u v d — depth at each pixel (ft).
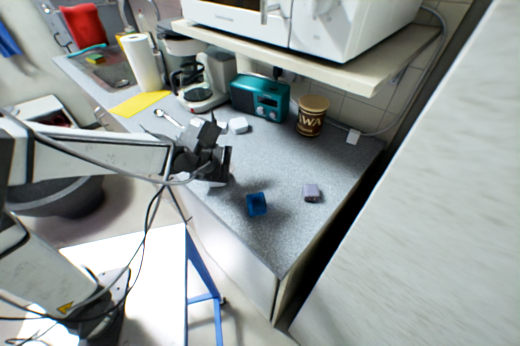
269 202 1.996
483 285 0.726
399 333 1.233
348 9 1.001
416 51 1.413
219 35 1.688
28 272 0.896
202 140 1.481
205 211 2.555
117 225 5.099
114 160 0.996
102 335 1.382
